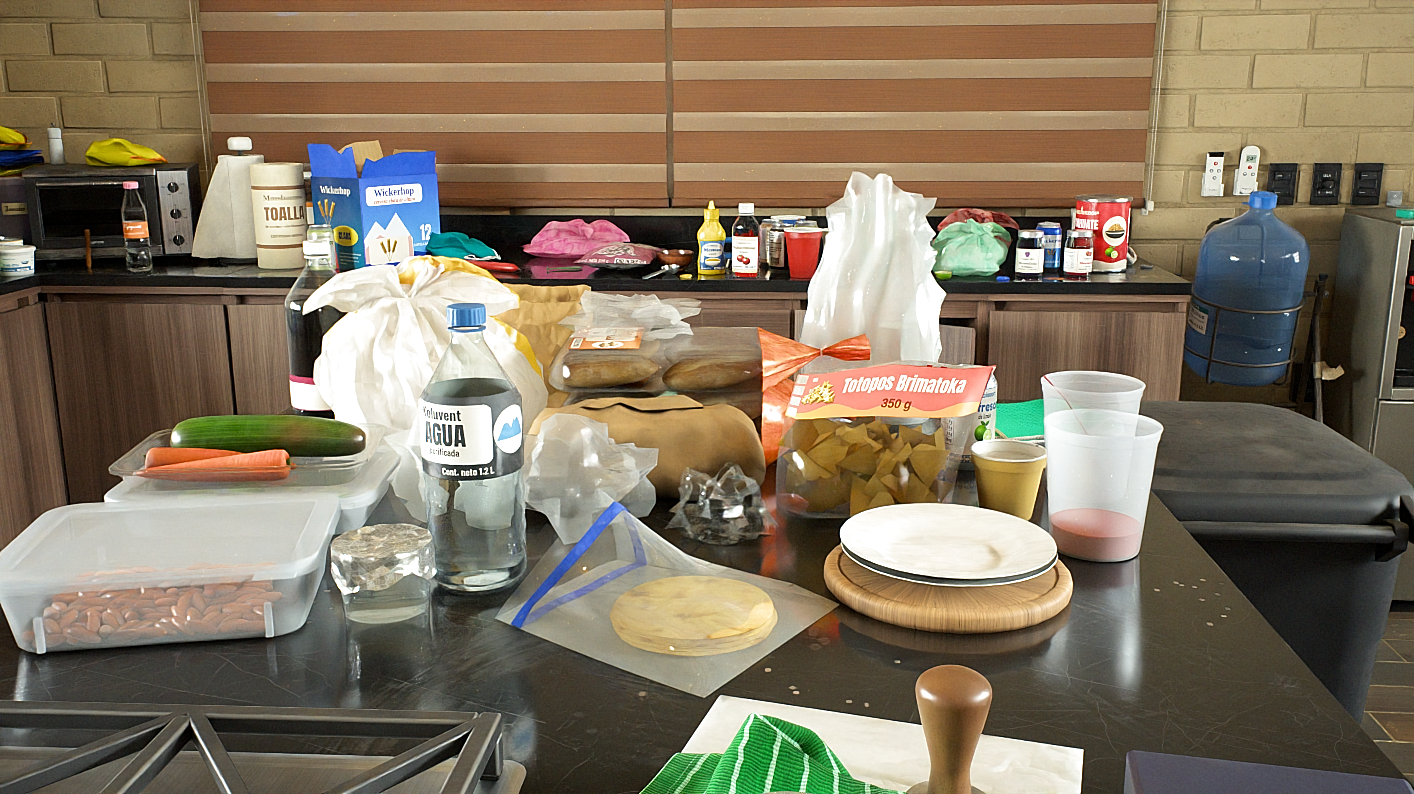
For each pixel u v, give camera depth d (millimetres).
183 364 3278
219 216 3440
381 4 3588
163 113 3757
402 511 1409
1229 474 1935
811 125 3583
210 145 3772
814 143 3594
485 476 1142
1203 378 3724
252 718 851
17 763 878
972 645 1064
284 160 3711
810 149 3598
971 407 1346
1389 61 3487
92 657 1050
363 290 1542
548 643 1071
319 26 3615
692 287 3133
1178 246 3644
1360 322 3405
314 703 968
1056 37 3483
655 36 3556
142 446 3339
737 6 3522
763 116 3586
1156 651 1053
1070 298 3080
